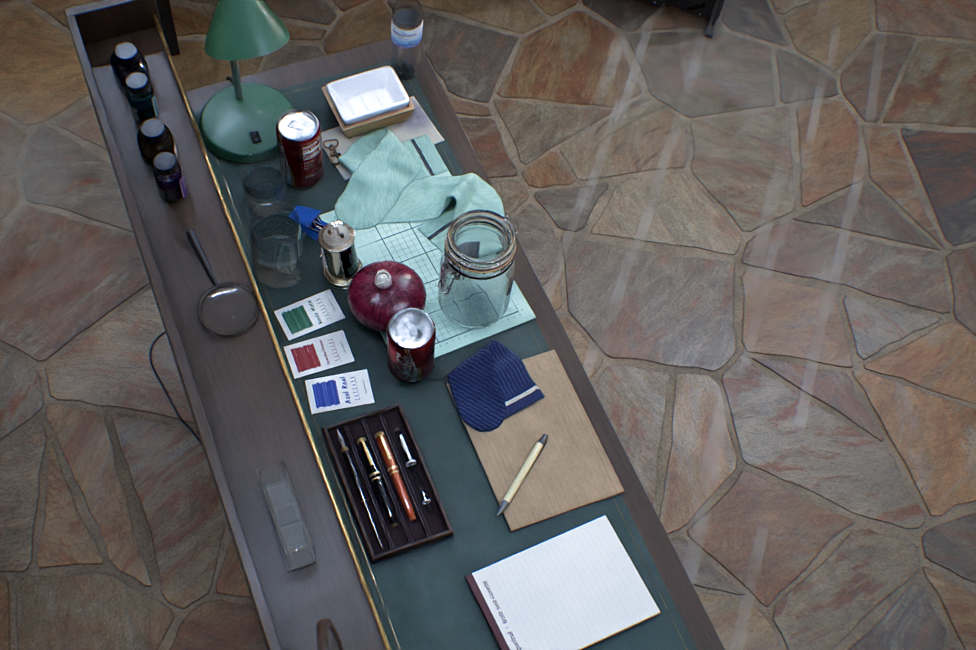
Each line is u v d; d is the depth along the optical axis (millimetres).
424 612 1580
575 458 1690
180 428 2557
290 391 1541
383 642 1364
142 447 2533
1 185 2847
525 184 2903
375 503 1639
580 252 2809
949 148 2998
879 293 2782
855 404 2638
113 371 2618
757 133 3001
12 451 2518
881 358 2698
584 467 1683
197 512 2466
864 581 2441
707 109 3033
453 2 3184
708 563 2449
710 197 2902
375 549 1614
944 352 2711
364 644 1385
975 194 2931
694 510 2504
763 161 2959
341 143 1951
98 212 2819
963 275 2813
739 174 2937
